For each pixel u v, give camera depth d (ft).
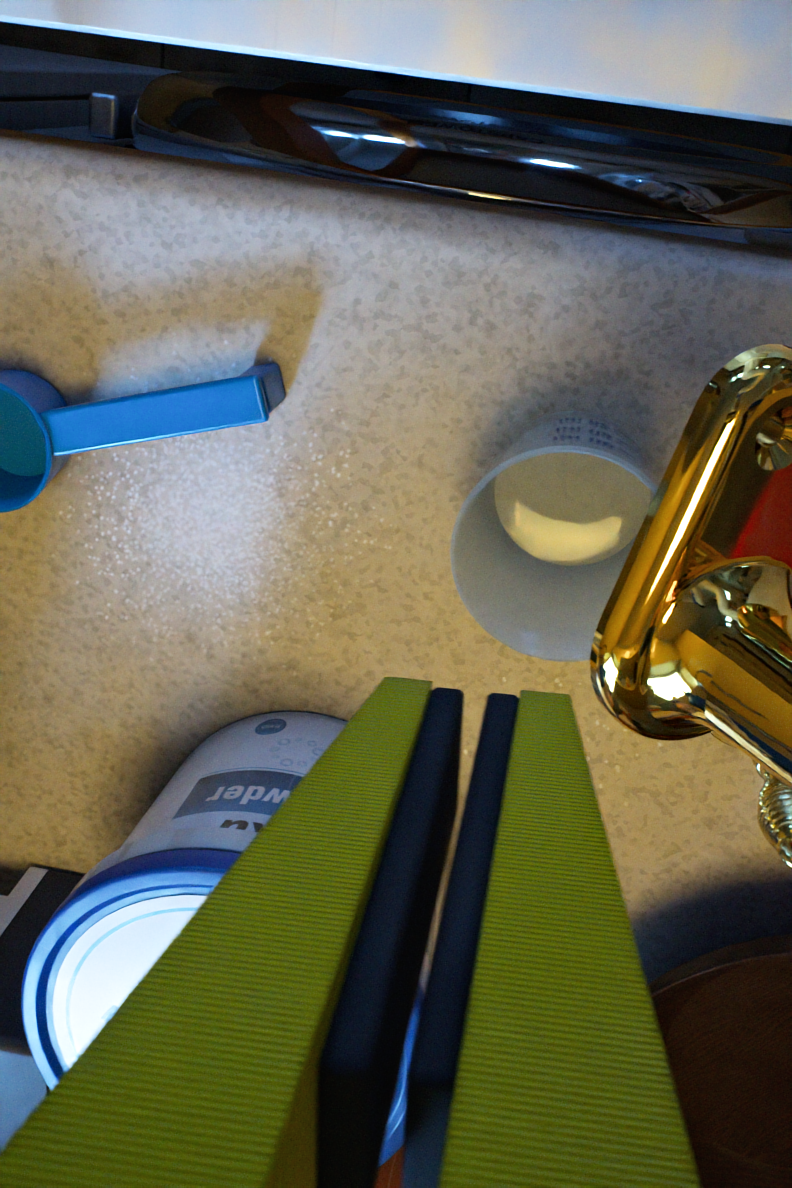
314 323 1.196
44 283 1.224
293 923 0.168
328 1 1.087
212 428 1.170
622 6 1.051
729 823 1.338
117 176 1.178
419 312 1.176
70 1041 1.154
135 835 1.199
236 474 1.271
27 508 1.325
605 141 2.937
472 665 1.313
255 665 1.356
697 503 0.621
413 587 1.289
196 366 1.232
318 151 1.898
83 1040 1.151
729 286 1.123
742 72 1.056
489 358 1.182
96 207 1.186
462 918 0.177
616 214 1.862
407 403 1.212
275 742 1.293
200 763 1.298
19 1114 1.278
